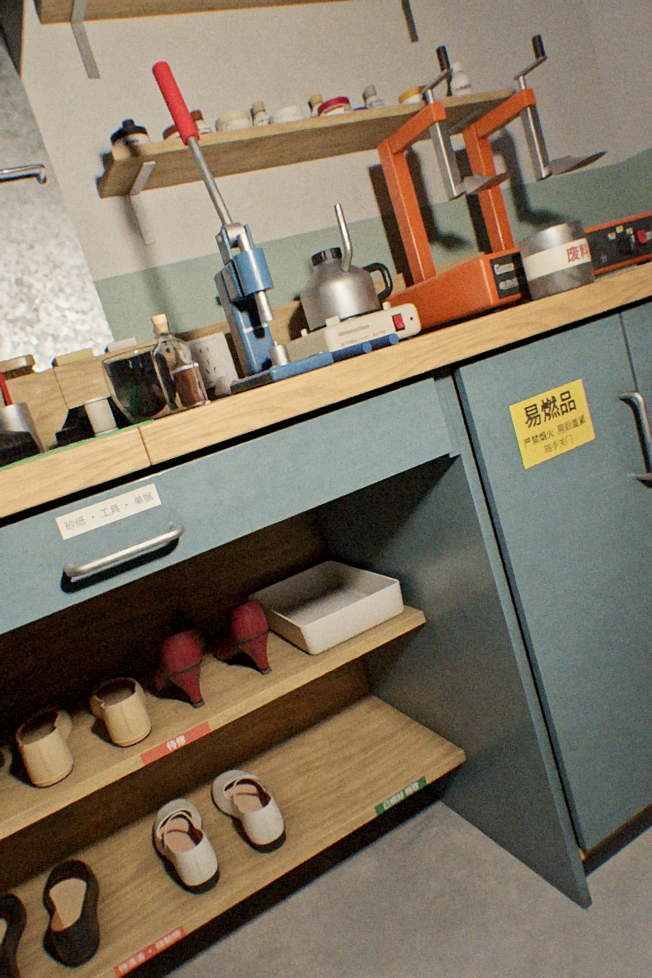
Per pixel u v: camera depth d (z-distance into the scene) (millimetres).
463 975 952
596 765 966
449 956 987
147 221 1217
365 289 1065
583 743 954
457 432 866
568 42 1610
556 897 1029
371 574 1198
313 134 1198
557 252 906
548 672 922
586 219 1653
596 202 1665
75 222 1172
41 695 1169
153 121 1220
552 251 908
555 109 1602
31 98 1135
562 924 982
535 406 893
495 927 1010
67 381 1122
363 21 1385
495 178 1027
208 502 716
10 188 1123
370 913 1106
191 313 1262
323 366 770
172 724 981
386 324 1052
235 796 1212
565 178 1621
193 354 1172
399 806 1340
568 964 921
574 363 919
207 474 715
